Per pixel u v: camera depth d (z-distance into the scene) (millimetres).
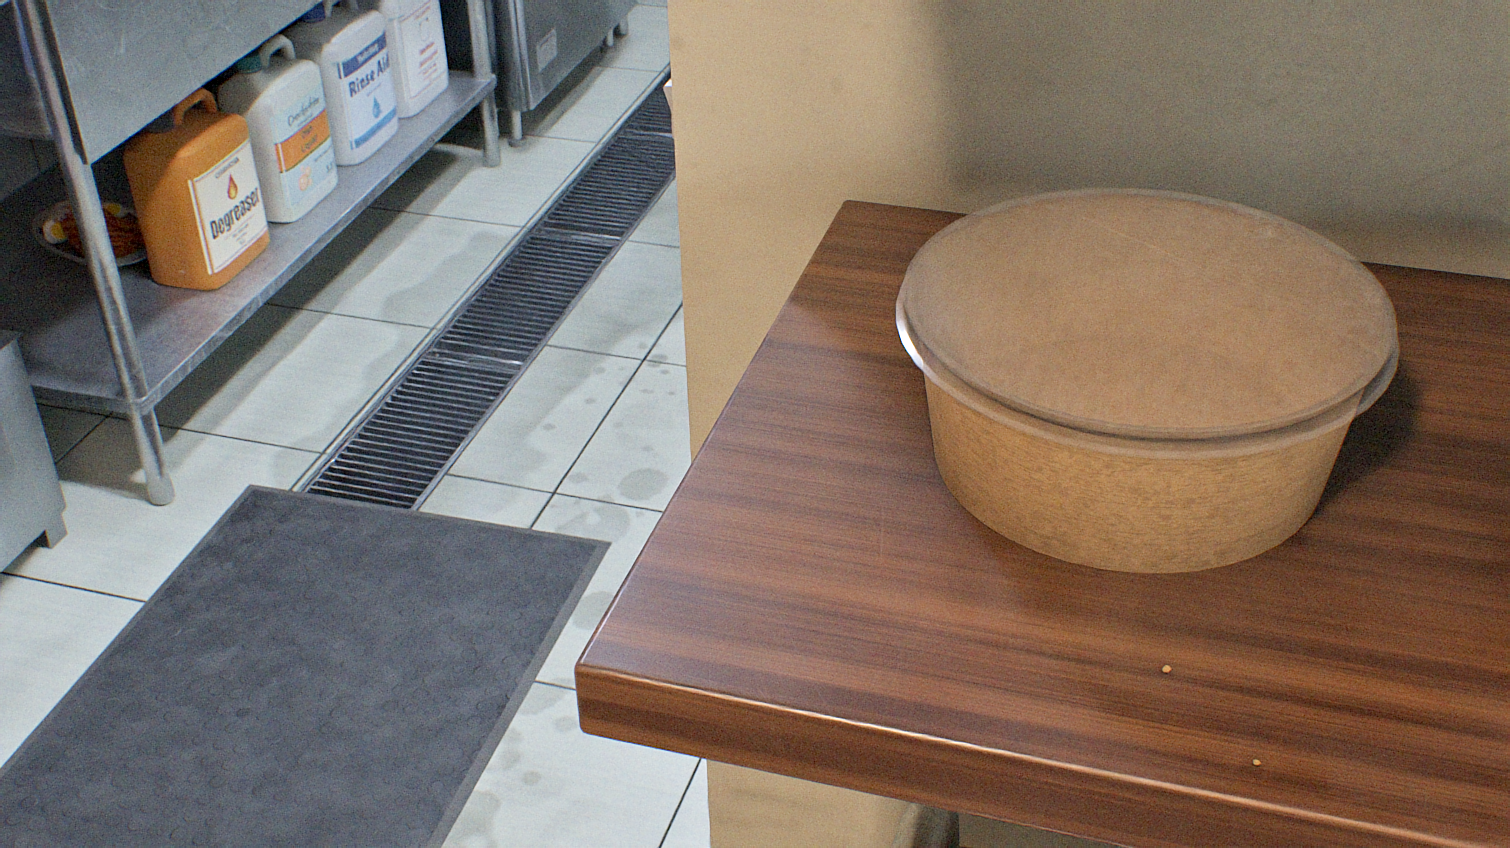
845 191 754
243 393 2918
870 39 712
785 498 565
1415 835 441
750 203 771
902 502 561
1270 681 488
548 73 3654
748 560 538
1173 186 707
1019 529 538
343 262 3293
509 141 3700
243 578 2499
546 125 3794
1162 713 478
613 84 3973
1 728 2260
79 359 2647
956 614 515
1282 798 451
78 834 2097
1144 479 503
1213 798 454
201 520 2626
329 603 2449
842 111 733
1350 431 590
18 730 2257
